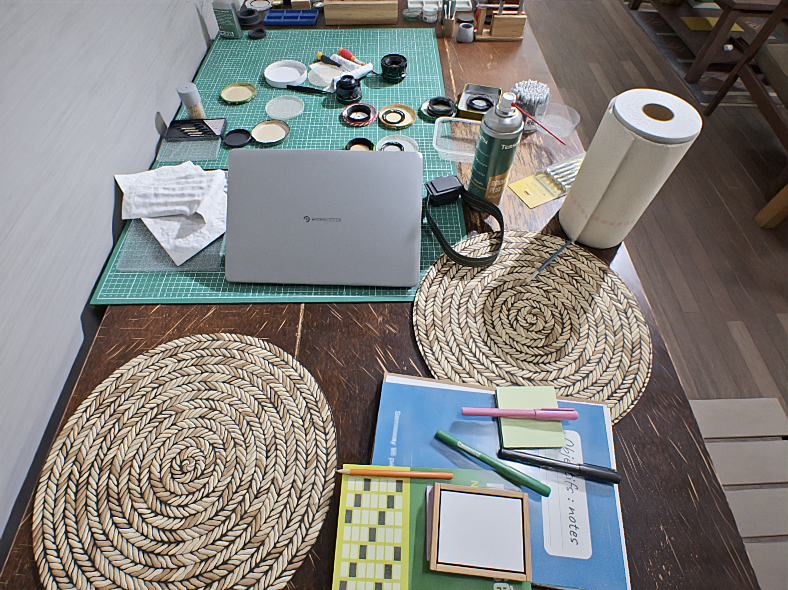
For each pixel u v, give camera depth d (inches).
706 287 61.58
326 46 42.76
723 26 82.21
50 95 23.03
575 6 115.39
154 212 27.90
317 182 25.27
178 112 37.84
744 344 56.24
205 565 17.65
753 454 31.19
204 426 21.02
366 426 21.21
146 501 19.03
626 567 17.36
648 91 22.66
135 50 31.10
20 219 21.14
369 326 24.45
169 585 17.25
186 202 27.75
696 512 18.89
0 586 17.22
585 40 104.21
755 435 32.00
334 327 24.41
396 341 23.90
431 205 29.80
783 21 112.66
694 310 59.33
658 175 22.28
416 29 44.85
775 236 67.31
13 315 20.69
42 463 22.29
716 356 55.26
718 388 52.74
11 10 20.33
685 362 54.86
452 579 16.68
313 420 21.18
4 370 20.12
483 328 24.08
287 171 25.29
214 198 28.48
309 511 18.87
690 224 68.77
